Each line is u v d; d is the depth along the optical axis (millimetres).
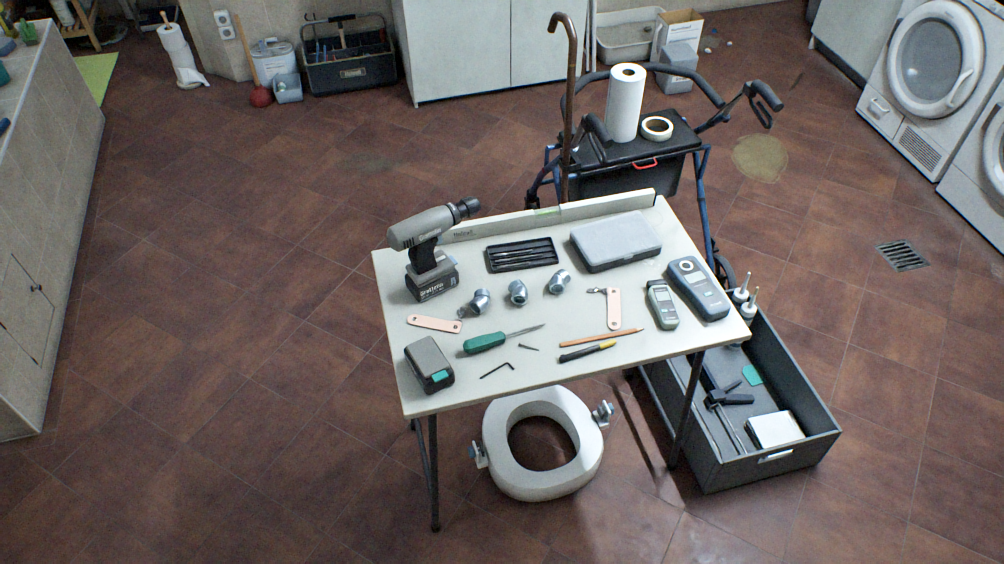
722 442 2165
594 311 1569
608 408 2115
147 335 2539
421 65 3291
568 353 1492
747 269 2704
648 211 1789
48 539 2030
